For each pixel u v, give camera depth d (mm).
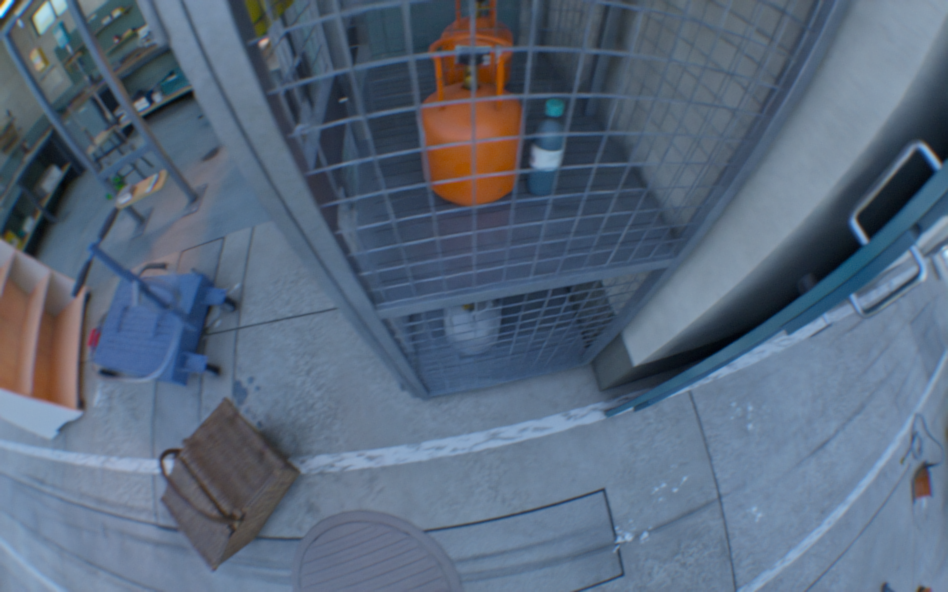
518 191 703
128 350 1110
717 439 1152
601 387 1247
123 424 1103
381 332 651
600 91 778
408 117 836
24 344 824
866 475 941
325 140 501
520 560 984
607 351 1151
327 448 1157
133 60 1677
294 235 368
